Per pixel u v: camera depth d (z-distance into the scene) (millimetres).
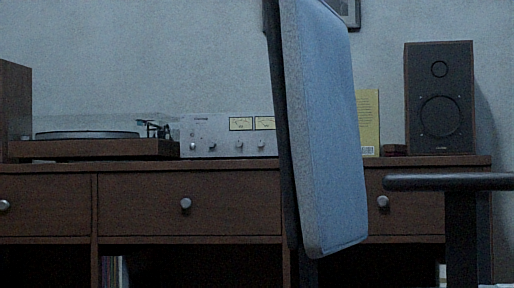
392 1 2641
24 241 2360
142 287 2505
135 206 2311
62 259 2748
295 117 1277
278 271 2633
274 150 2321
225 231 2268
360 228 1555
